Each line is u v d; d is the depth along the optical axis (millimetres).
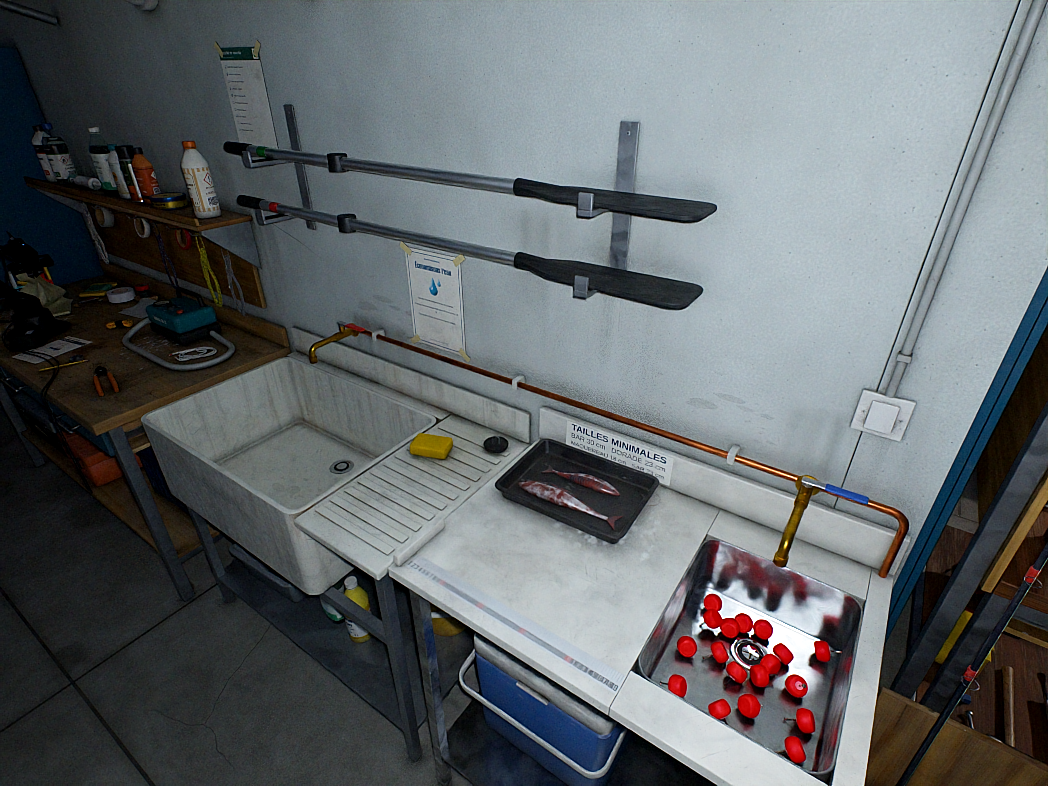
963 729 1149
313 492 1865
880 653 992
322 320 1995
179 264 2420
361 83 1439
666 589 1114
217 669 1924
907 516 1099
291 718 1779
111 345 2201
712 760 837
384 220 1600
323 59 1479
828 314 1029
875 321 990
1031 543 1225
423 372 1787
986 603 1199
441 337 1665
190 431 1887
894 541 1098
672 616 1155
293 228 1867
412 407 1796
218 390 1928
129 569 2311
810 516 1194
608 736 1260
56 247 2812
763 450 1217
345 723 1765
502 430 1659
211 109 1854
